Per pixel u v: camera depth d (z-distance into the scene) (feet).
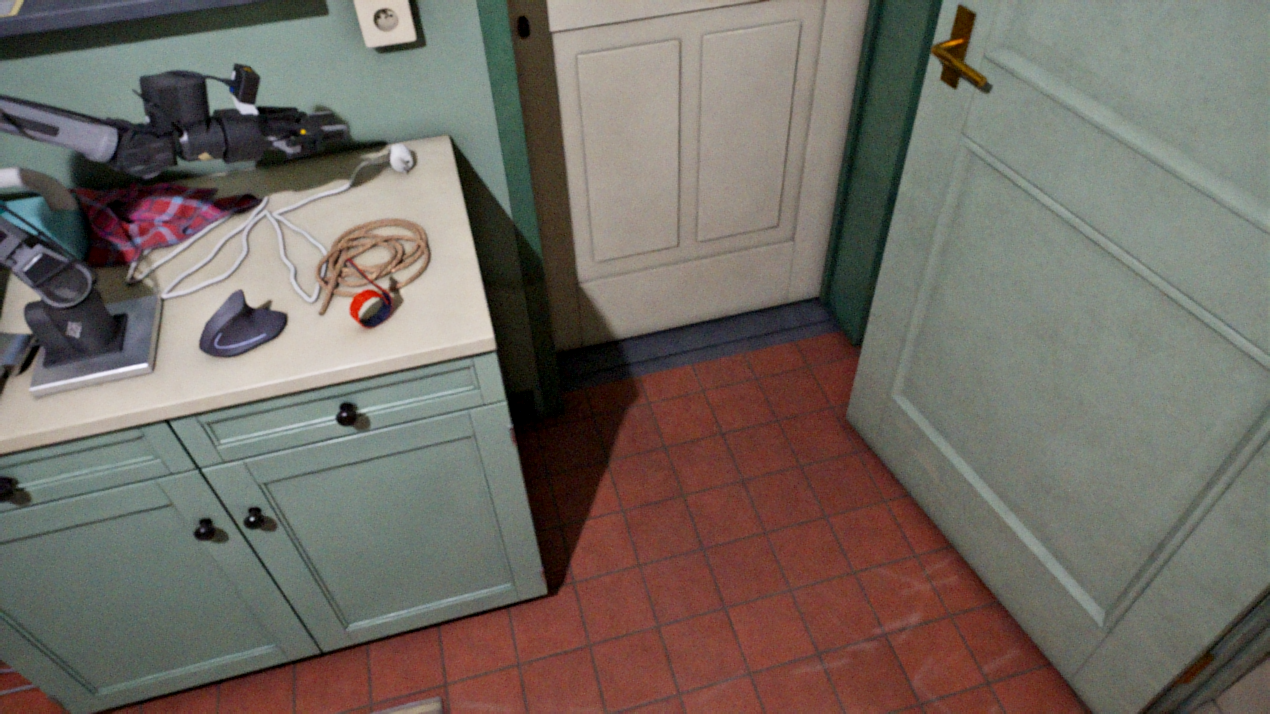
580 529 6.506
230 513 4.457
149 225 4.549
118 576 4.561
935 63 4.802
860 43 6.326
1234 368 3.770
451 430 4.422
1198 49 3.441
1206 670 4.905
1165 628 4.628
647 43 5.913
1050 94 4.137
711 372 7.582
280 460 4.238
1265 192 3.405
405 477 4.626
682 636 5.895
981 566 6.040
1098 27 3.817
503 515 5.068
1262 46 3.217
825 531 6.437
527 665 5.783
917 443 6.270
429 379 4.161
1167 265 3.879
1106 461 4.640
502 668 5.773
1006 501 5.590
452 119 5.132
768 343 7.810
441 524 5.010
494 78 5.021
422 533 5.022
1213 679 5.038
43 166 4.677
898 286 5.835
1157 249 3.899
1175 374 4.052
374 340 3.972
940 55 4.455
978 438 5.608
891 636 5.855
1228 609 4.203
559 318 7.453
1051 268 4.542
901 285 5.799
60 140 3.386
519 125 5.279
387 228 4.554
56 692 5.105
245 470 4.221
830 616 5.967
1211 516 4.112
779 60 6.257
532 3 5.465
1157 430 4.257
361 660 5.838
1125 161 3.899
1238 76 3.333
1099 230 4.158
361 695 5.672
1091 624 5.172
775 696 5.594
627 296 7.488
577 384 7.527
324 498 4.568
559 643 5.884
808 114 6.696
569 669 5.756
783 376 7.526
